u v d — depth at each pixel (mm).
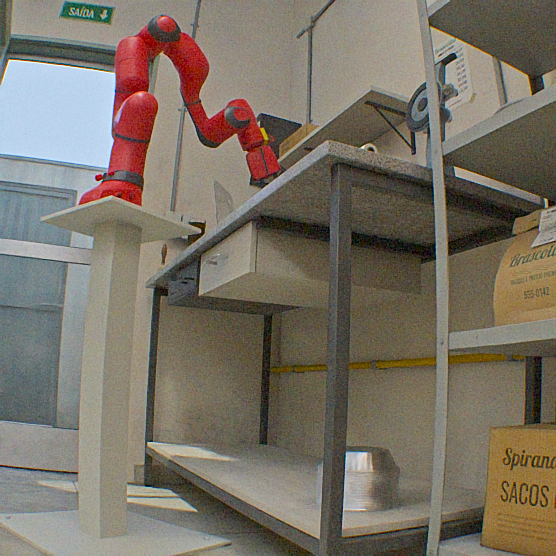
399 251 1514
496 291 957
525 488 802
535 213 982
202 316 2555
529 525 774
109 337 1431
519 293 904
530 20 1020
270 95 2891
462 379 1542
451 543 902
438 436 940
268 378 2550
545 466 772
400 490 1334
